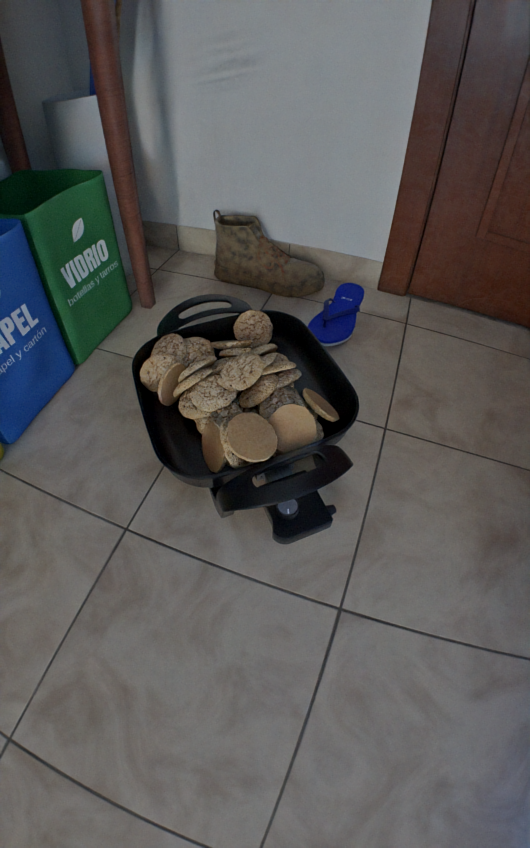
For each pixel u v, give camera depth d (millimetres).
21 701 425
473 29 541
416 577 553
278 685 461
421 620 513
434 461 685
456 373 829
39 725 408
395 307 976
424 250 905
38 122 809
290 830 349
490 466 678
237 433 526
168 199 1033
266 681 464
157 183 1006
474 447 705
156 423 637
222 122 835
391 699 447
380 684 460
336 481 658
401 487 651
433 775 383
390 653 485
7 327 606
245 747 412
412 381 810
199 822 352
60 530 588
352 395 633
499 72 579
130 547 577
